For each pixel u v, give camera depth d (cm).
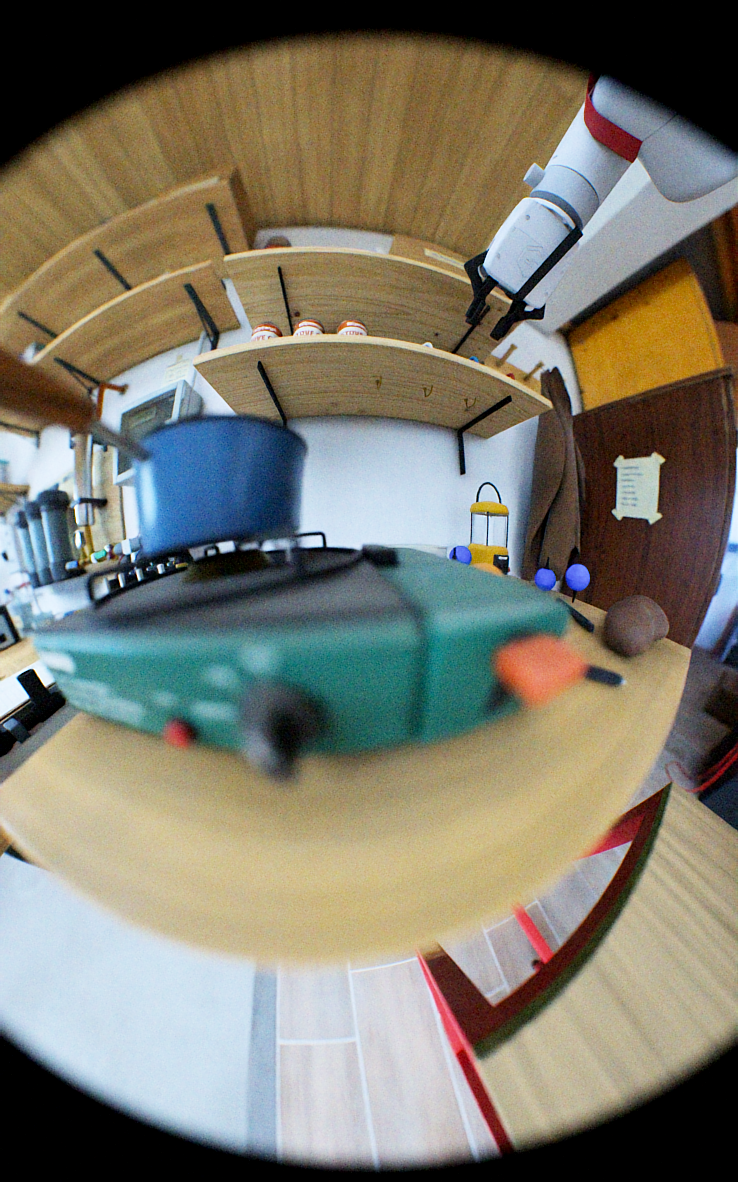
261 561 15.2
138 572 26.8
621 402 20.0
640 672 8.9
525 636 6.7
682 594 19.4
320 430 40.2
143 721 5.2
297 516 14.6
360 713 6.5
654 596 28.4
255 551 15.1
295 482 13.1
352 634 5.7
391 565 14.9
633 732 5.0
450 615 6.5
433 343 29.2
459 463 48.5
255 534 11.3
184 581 11.8
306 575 8.7
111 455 23.0
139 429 21.7
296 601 6.9
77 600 32.5
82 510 19.9
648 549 29.0
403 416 39.7
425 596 8.4
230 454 8.0
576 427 40.8
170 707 5.2
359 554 14.5
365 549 17.2
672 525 19.9
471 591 9.0
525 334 29.2
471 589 9.3
